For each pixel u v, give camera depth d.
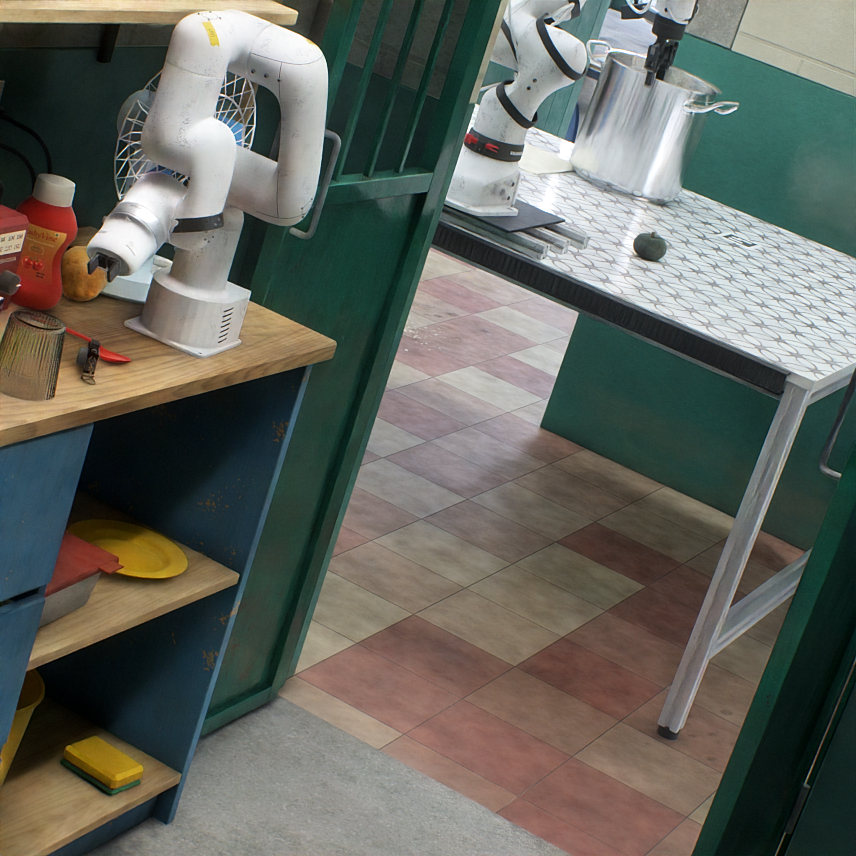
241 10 3.076
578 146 5.294
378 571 4.774
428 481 5.399
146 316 3.043
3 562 2.710
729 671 4.854
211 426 3.373
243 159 2.967
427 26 3.731
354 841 3.666
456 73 3.639
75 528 3.318
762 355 4.213
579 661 4.652
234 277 3.961
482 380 6.323
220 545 3.400
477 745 4.137
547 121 9.271
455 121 3.676
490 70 8.548
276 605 3.895
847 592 3.278
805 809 3.638
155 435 3.423
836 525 2.982
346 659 4.312
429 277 7.213
